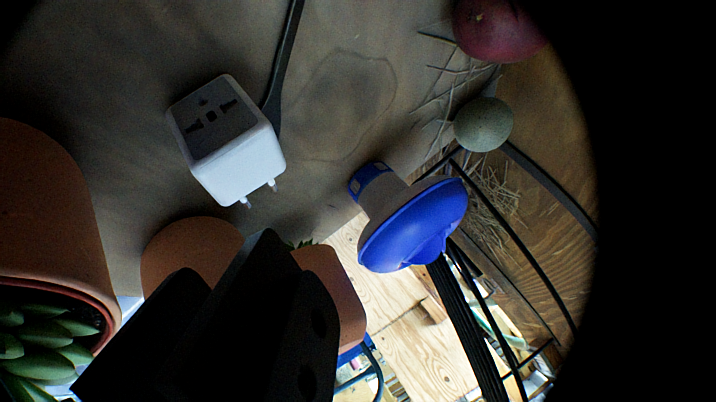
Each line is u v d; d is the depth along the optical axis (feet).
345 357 9.181
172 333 0.209
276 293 0.172
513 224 1.659
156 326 0.201
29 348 0.257
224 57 0.473
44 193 0.285
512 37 0.485
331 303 0.194
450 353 6.293
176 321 0.217
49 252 0.242
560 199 1.071
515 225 1.642
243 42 0.469
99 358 0.170
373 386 17.819
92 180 0.521
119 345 0.179
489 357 1.171
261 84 0.549
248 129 0.397
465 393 5.863
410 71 0.722
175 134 0.442
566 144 0.867
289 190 0.867
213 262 0.590
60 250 0.257
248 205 0.538
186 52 0.436
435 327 6.629
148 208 0.646
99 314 0.330
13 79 0.333
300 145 0.738
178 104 0.470
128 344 0.178
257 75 0.530
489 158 1.439
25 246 0.224
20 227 0.233
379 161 0.962
